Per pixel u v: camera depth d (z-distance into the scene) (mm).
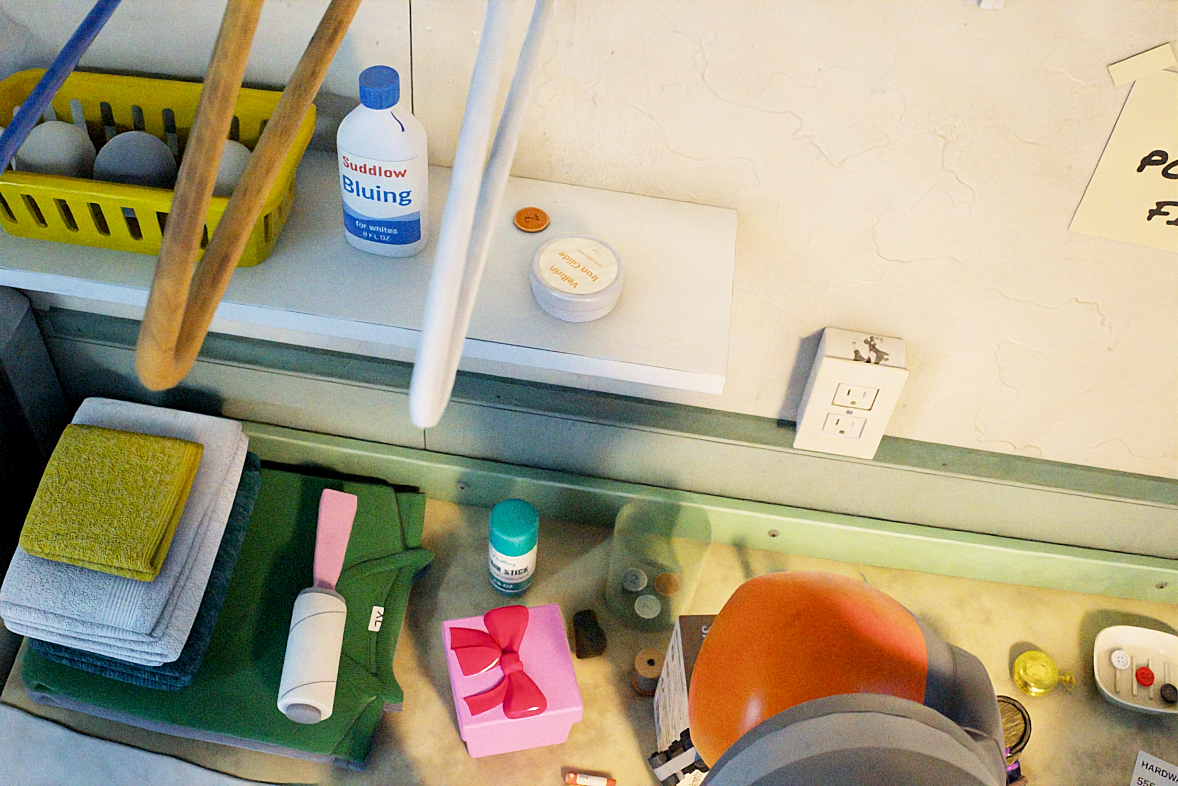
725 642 579
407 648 1078
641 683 1052
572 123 833
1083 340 920
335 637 998
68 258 794
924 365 969
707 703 575
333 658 986
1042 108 764
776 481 1114
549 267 786
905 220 856
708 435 1067
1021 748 939
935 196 835
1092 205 815
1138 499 1056
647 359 774
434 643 1084
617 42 777
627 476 1139
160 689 992
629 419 1061
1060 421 997
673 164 849
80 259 794
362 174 761
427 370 329
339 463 1157
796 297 931
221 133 347
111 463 972
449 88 824
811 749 417
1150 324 895
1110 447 1013
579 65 795
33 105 418
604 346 779
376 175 759
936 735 432
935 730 438
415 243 809
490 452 1139
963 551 1130
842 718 437
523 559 1070
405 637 1085
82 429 990
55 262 791
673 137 831
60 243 803
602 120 828
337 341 1046
